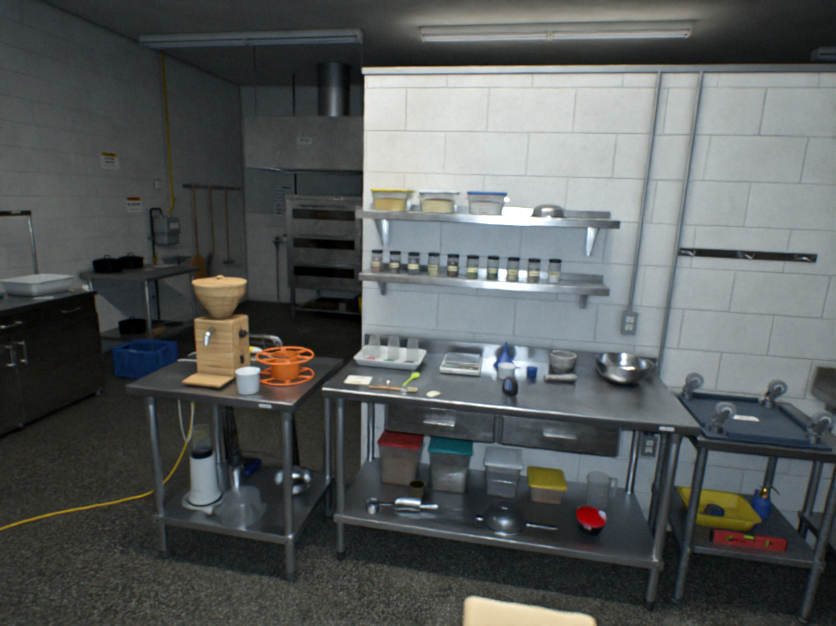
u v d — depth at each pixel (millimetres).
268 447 3445
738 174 2281
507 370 2324
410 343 2717
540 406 2047
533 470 2581
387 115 2512
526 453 2753
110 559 2342
